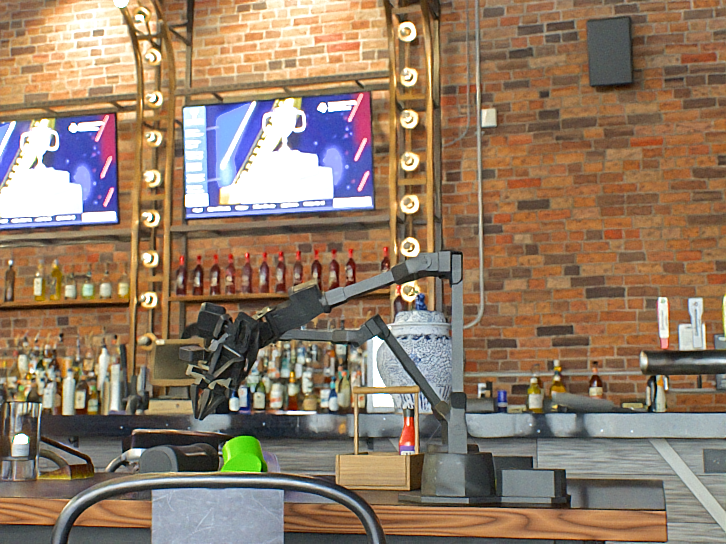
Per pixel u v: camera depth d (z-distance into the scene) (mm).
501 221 6953
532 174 6944
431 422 3588
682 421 3376
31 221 7527
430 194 6765
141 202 7674
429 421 3590
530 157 6964
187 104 7617
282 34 7571
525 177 6953
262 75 7566
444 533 1762
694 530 3543
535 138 6974
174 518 1548
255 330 1865
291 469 3944
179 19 7811
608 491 2095
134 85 7831
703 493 3547
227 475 1542
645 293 6644
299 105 7019
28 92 8066
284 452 3961
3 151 7599
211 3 7760
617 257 6721
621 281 6693
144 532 1991
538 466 3708
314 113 6990
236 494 1546
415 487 2178
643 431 3403
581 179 6854
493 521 1744
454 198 7060
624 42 6585
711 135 6677
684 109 6745
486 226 6975
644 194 6734
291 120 7031
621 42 6590
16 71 8122
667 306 4330
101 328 7415
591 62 6655
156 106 7433
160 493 1552
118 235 7685
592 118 6893
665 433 3384
